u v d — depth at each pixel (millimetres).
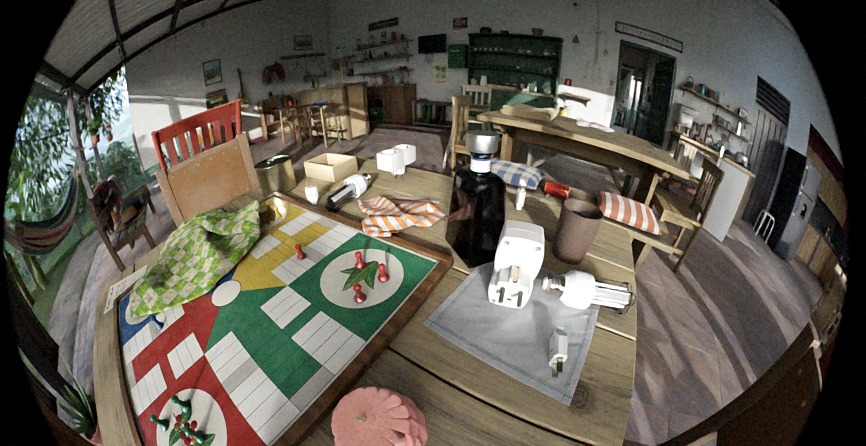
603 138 1187
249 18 3334
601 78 2879
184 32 2303
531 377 219
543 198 1217
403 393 213
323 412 182
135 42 1317
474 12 3356
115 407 98
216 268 312
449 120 4867
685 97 2109
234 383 190
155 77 2278
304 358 229
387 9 4092
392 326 263
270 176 542
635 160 1330
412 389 216
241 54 3682
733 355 642
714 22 975
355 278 330
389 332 256
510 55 3510
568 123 1502
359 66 5309
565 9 2544
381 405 144
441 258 355
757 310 782
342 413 137
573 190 1312
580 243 330
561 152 2042
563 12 2595
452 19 3631
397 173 605
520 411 192
